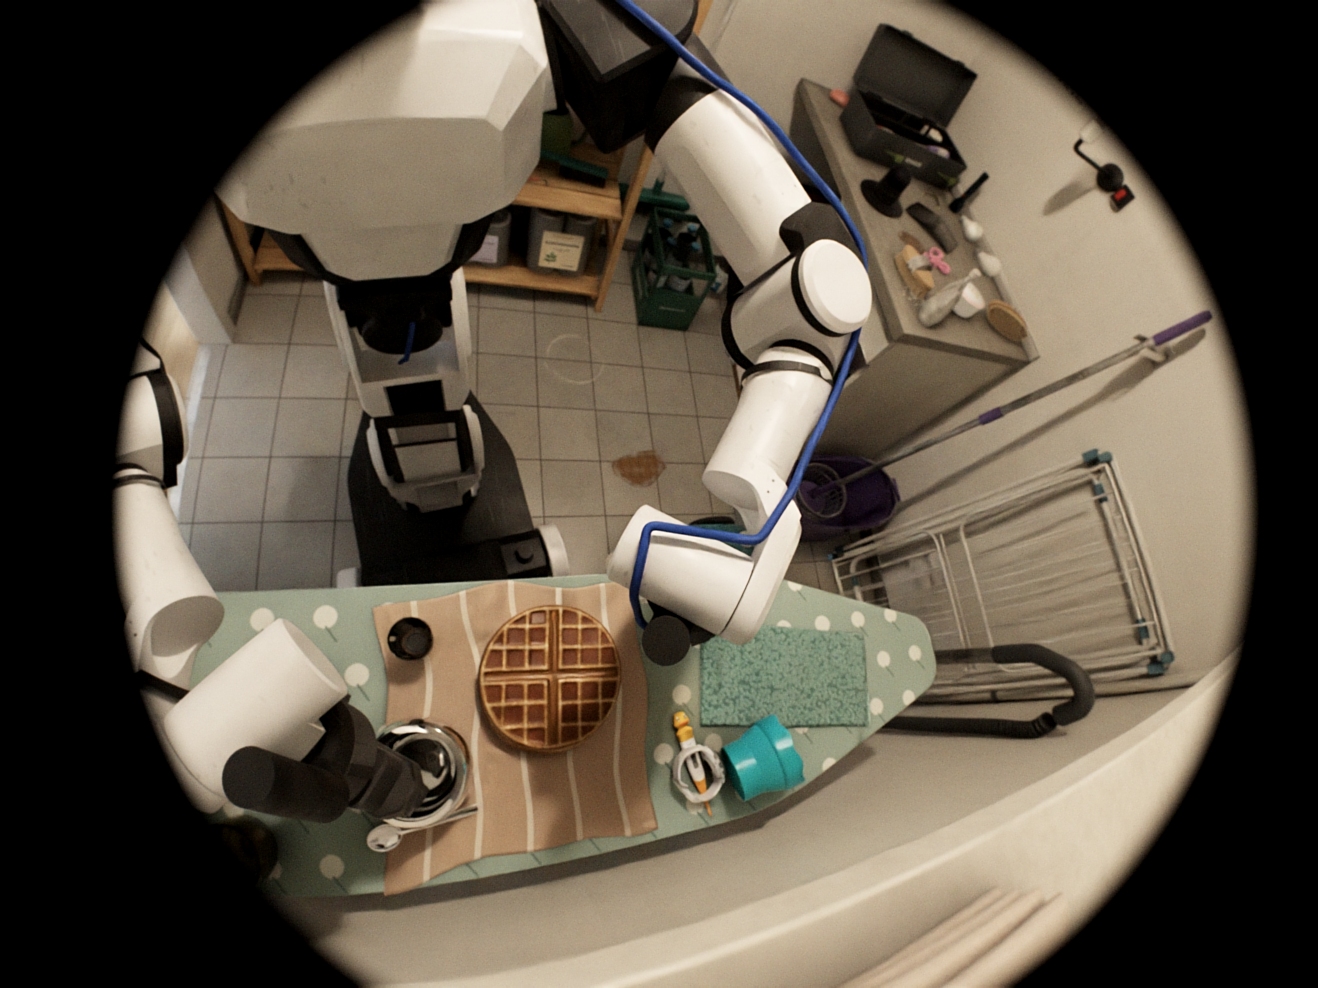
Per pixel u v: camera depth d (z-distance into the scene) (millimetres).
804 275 379
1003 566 1472
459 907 553
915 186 1467
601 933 471
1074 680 858
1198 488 971
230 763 227
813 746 739
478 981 92
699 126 374
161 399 312
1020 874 133
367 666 568
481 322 1748
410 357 722
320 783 274
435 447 854
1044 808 145
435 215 394
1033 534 1379
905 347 1245
